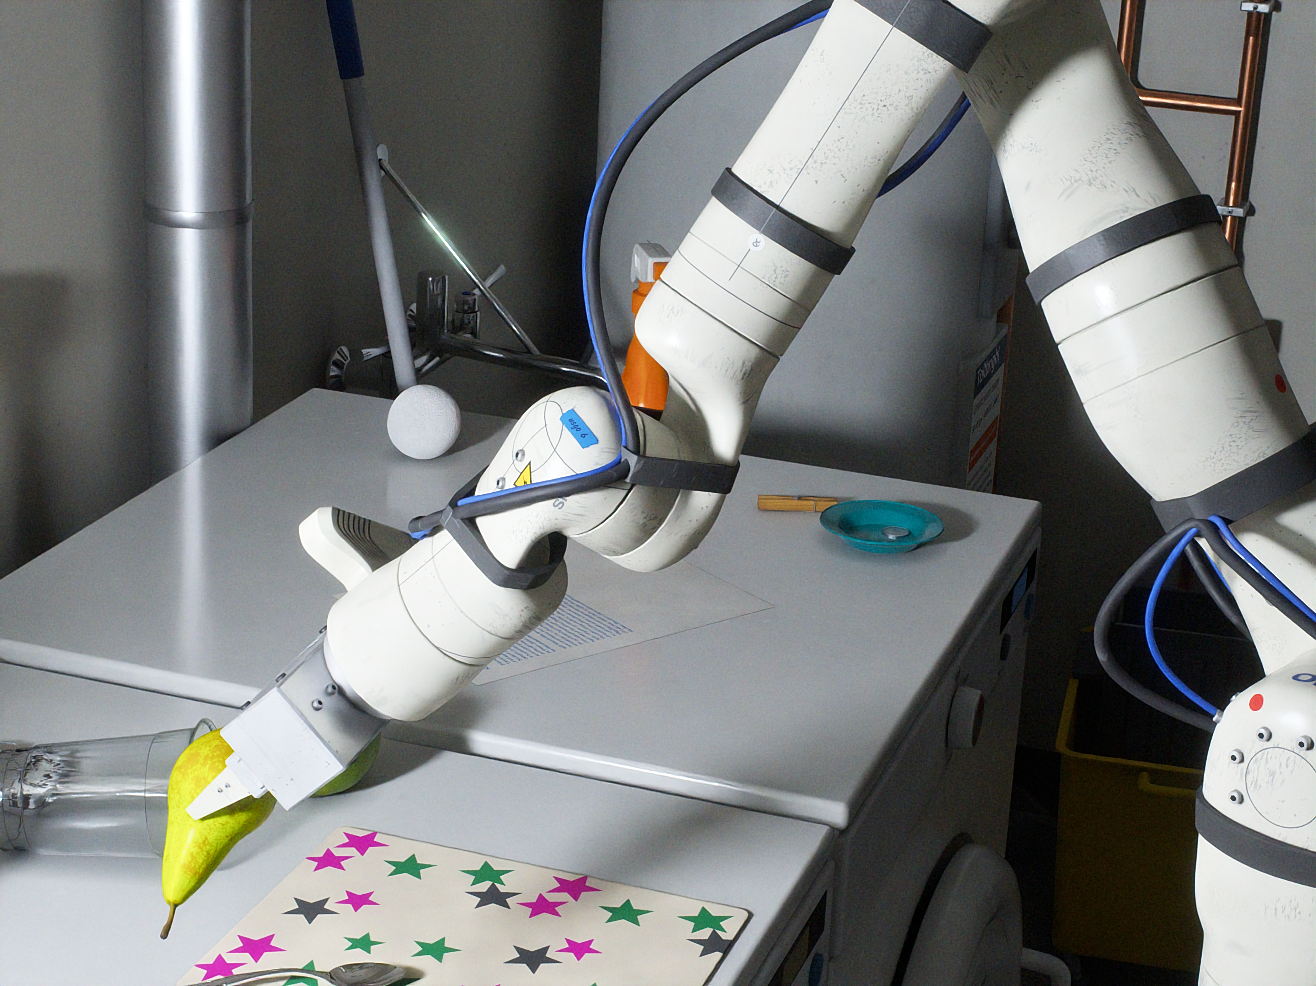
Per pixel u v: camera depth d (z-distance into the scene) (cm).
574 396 124.2
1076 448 387.5
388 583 131.4
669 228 330.4
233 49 241.4
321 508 135.6
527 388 359.7
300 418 258.3
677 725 195.9
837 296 327.1
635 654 207.9
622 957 163.1
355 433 254.9
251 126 270.8
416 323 301.3
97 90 240.9
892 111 121.1
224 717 193.4
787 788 186.9
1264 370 120.9
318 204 288.6
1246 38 356.5
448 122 319.4
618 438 123.2
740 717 197.7
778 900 171.4
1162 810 341.0
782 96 123.1
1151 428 120.9
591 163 370.2
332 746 130.7
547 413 124.2
